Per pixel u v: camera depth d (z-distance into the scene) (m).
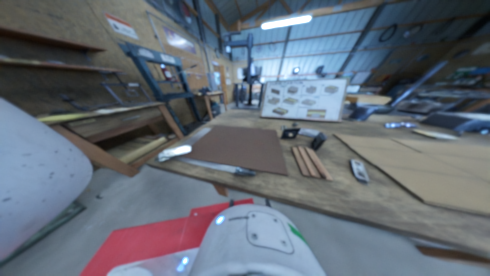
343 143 0.328
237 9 3.074
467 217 0.144
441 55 2.853
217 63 3.229
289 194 0.179
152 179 0.966
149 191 0.854
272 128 0.453
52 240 0.589
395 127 0.434
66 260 0.519
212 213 0.181
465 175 0.201
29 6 0.675
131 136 1.338
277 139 0.355
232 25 3.565
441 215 0.147
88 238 0.593
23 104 0.706
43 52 0.740
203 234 0.155
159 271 0.098
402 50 2.967
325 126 0.461
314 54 3.529
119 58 1.114
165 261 0.117
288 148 0.309
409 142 0.315
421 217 0.145
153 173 1.033
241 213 0.068
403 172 0.211
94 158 0.737
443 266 0.477
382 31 2.897
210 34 2.782
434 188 0.178
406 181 0.192
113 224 0.652
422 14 2.570
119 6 1.052
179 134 1.489
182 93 1.564
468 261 0.407
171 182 0.930
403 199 0.168
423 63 3.032
